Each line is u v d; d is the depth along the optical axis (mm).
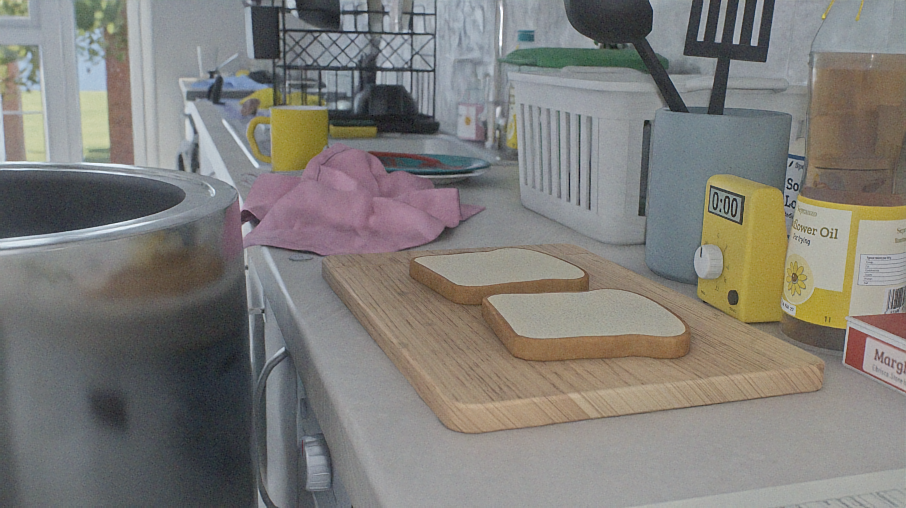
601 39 731
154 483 607
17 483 543
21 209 842
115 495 584
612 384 487
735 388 507
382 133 1902
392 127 1979
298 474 823
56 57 4361
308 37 4373
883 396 524
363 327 625
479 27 2032
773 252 643
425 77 2464
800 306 601
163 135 4367
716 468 428
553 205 1011
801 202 602
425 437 453
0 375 529
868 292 577
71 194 842
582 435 460
